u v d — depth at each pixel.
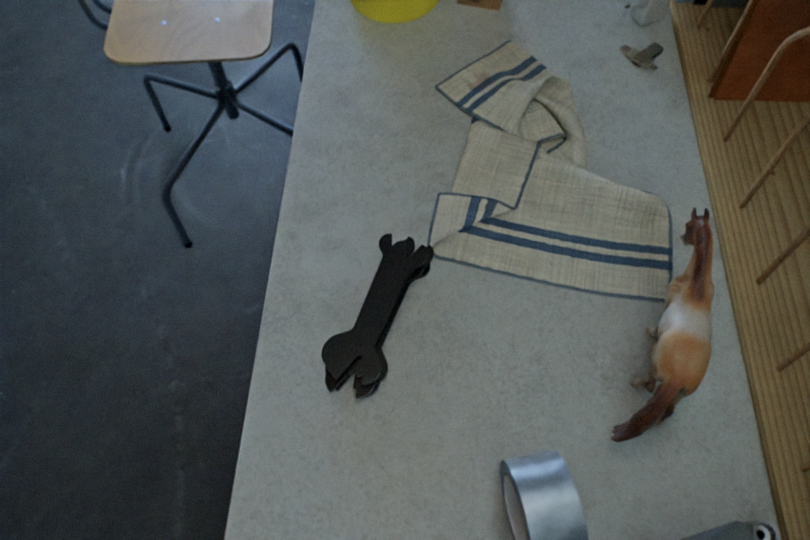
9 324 1.761
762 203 0.820
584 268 0.794
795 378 0.710
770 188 0.831
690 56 0.944
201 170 2.006
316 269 0.797
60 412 1.644
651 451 0.689
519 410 0.711
